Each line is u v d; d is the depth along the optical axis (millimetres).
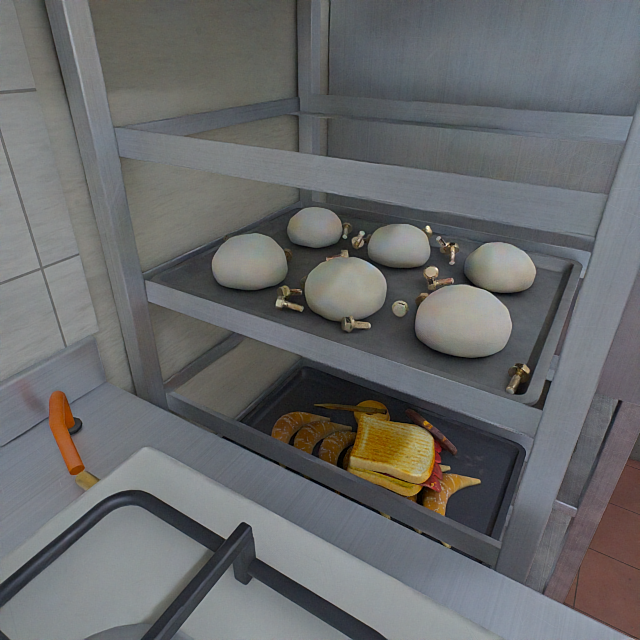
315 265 635
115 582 289
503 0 632
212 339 723
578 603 1233
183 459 454
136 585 287
